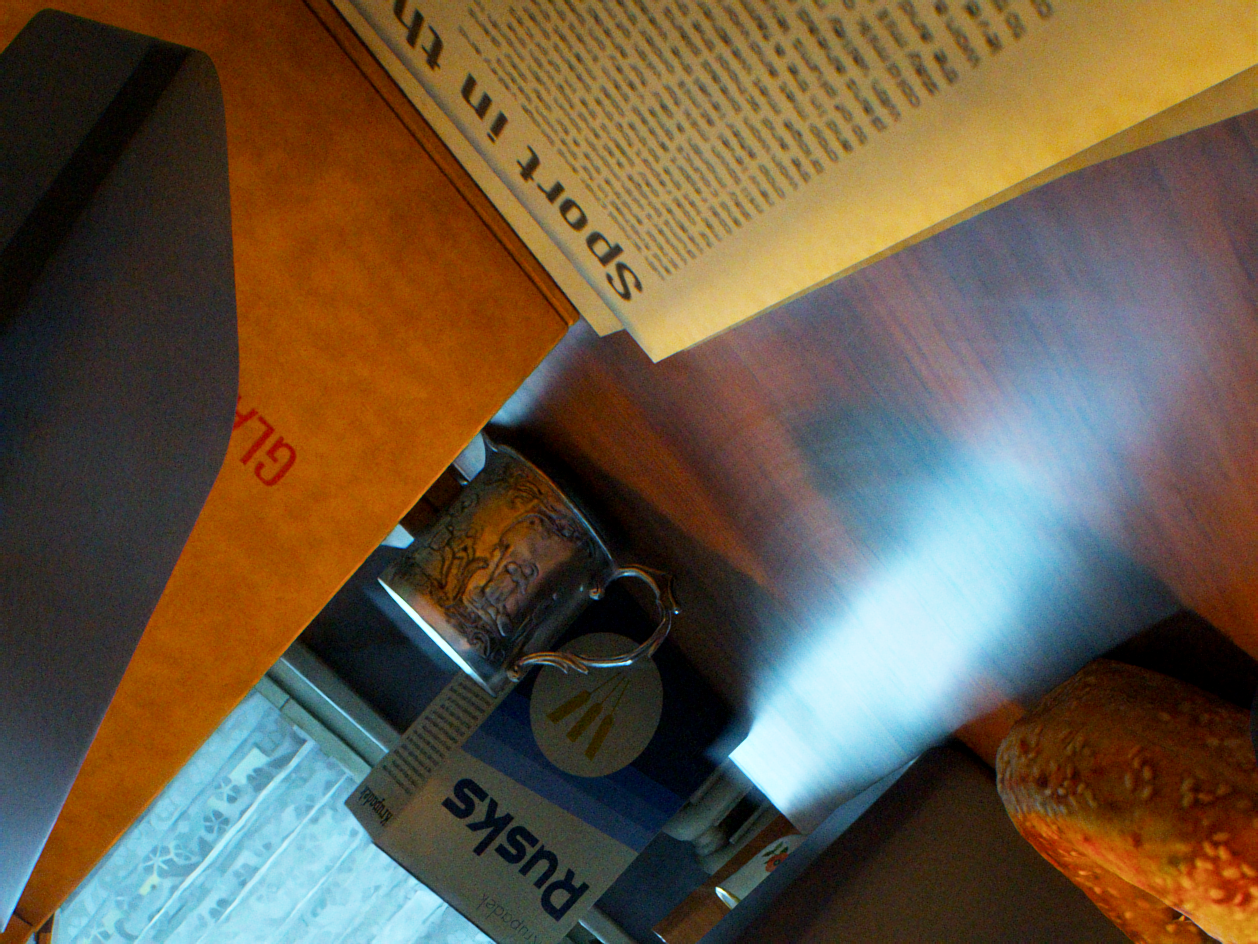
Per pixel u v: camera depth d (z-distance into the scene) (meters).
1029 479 0.207
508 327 0.288
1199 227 0.138
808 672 0.401
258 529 0.286
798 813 0.625
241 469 0.280
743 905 0.479
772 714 0.488
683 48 0.144
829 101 0.133
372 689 1.709
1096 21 0.101
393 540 0.668
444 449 0.293
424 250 0.277
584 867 0.547
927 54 0.117
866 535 0.276
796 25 0.127
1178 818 0.203
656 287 0.201
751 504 0.314
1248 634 0.197
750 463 0.292
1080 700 0.226
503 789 0.514
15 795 0.052
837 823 0.408
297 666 1.523
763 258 0.170
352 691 1.554
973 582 0.256
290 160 0.262
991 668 0.286
